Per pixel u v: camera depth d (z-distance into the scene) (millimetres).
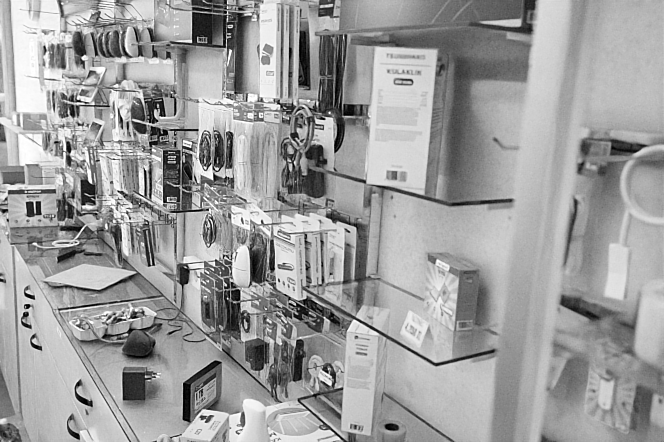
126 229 2452
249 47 1830
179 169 2040
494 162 1089
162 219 2586
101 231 3399
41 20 4545
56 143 3444
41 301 2540
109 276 2685
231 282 1950
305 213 1631
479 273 1085
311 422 1511
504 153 1069
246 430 1145
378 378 1233
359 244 1440
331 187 1328
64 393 2222
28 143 5447
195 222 2282
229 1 1865
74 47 2696
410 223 1285
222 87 1932
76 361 2011
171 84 2388
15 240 3218
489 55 1083
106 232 3099
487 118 1096
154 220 2448
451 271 1093
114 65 3010
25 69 5288
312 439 1440
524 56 1022
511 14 917
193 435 1267
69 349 2095
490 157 1096
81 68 3565
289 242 1425
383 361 1283
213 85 2063
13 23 5632
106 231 2919
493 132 1086
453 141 1168
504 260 1085
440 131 1142
